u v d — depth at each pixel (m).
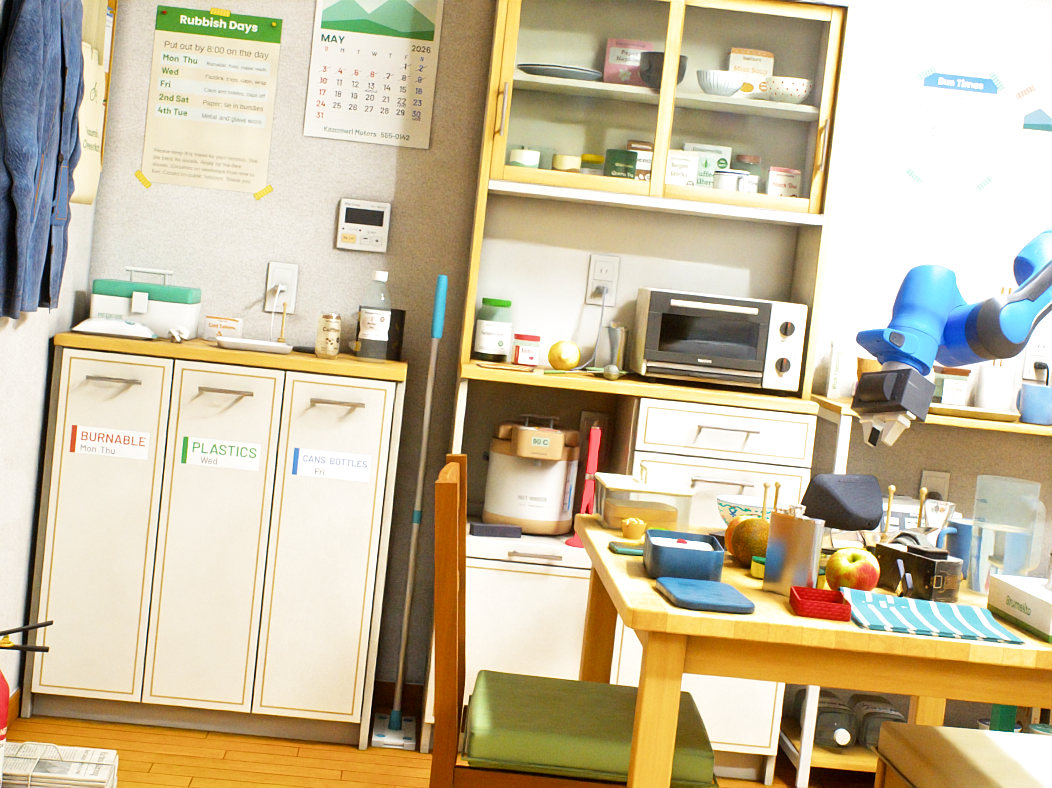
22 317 3.914
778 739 4.610
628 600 2.522
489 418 4.683
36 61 3.450
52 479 4.224
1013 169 4.715
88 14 4.020
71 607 4.245
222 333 4.535
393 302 4.671
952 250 4.722
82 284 4.562
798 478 4.318
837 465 4.310
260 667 4.272
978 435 4.756
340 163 4.643
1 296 3.509
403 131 4.640
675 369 4.612
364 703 4.308
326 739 4.350
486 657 4.315
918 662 2.538
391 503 4.280
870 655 2.535
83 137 3.980
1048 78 4.704
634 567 2.810
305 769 4.109
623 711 2.976
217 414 4.230
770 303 4.383
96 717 4.324
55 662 4.251
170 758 4.082
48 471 4.242
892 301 4.724
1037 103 4.705
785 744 4.525
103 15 4.132
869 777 4.559
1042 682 2.548
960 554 3.045
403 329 4.565
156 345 4.214
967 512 4.768
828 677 2.534
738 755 4.417
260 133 4.628
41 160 3.541
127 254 4.635
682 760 2.783
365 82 4.628
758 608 2.569
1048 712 4.626
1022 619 2.634
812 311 4.403
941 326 3.068
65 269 4.327
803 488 4.321
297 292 4.659
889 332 3.004
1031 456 4.766
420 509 4.440
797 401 4.309
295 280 4.649
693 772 2.782
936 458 4.756
